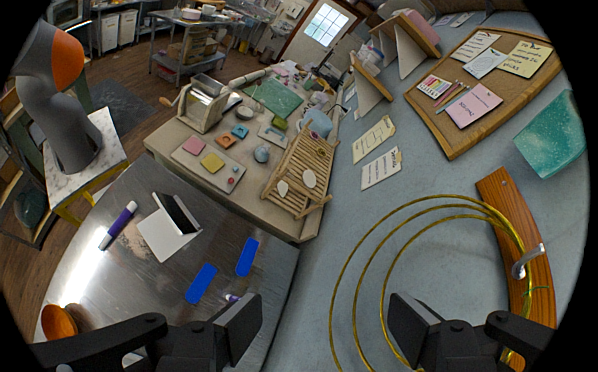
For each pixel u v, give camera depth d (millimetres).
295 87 1205
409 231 262
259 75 958
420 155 321
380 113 610
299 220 651
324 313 318
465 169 199
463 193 189
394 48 709
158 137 496
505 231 90
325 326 289
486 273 105
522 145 81
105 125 432
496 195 125
